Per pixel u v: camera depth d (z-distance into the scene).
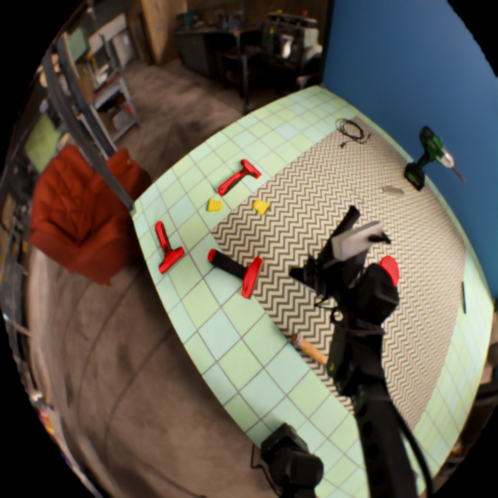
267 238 0.520
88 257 0.750
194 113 2.109
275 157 0.644
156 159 1.777
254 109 1.913
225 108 2.105
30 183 2.019
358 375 0.171
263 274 0.482
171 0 2.116
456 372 0.293
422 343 0.375
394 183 0.614
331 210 0.556
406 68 0.436
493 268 0.339
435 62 0.281
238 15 1.650
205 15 2.110
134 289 1.216
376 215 0.551
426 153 0.487
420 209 0.569
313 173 0.614
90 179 0.948
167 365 1.016
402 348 0.381
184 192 0.590
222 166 0.630
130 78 3.842
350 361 0.187
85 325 1.038
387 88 0.594
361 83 0.700
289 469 0.169
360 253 0.234
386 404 0.122
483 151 0.257
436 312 0.406
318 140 0.689
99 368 0.909
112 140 1.820
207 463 0.734
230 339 0.420
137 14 2.211
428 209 0.571
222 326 0.432
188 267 0.490
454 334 0.359
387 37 0.404
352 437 0.299
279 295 0.461
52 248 0.502
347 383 0.174
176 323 0.430
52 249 0.505
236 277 0.480
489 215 0.325
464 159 0.391
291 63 1.276
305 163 0.632
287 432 0.287
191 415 0.887
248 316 0.442
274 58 1.434
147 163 1.765
